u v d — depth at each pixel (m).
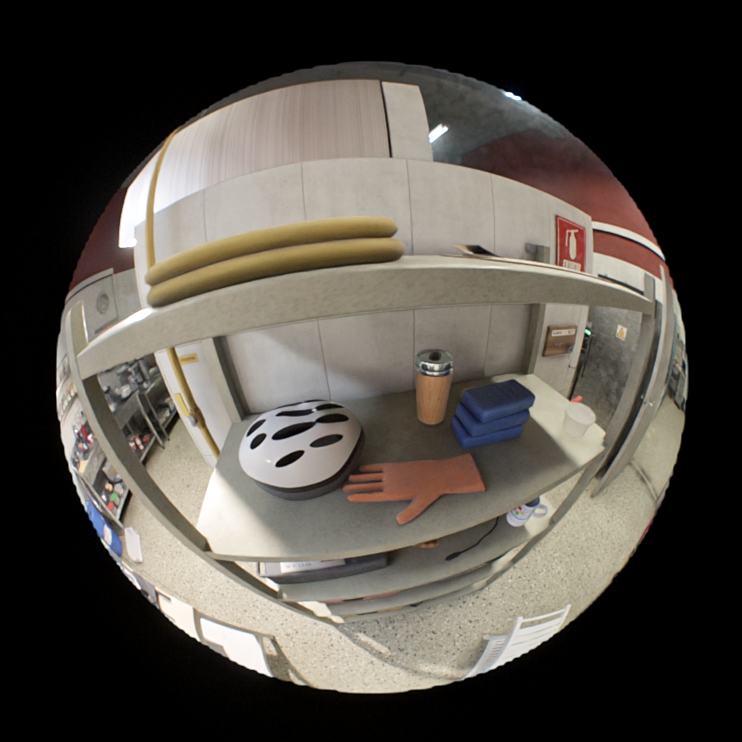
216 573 1.150
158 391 2.976
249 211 0.434
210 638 0.446
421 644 0.769
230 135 0.345
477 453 0.482
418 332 0.656
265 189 0.416
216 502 0.392
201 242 0.437
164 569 0.981
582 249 0.598
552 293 0.177
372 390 0.716
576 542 1.098
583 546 1.030
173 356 0.492
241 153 0.396
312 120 0.386
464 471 0.423
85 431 1.053
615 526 0.990
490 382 0.730
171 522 0.239
